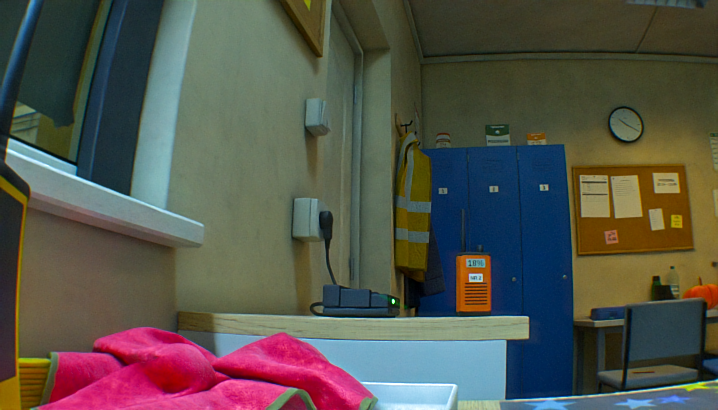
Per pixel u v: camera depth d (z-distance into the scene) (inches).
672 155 126.91
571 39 131.35
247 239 32.88
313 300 45.62
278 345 14.22
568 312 107.15
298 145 43.14
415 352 21.43
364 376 21.65
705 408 10.20
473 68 144.24
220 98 29.46
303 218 40.94
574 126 134.72
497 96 141.06
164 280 23.28
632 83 133.36
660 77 131.78
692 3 101.92
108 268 19.14
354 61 93.80
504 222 114.28
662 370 82.85
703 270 118.82
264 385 11.07
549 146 115.50
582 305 124.93
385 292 85.12
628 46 131.05
